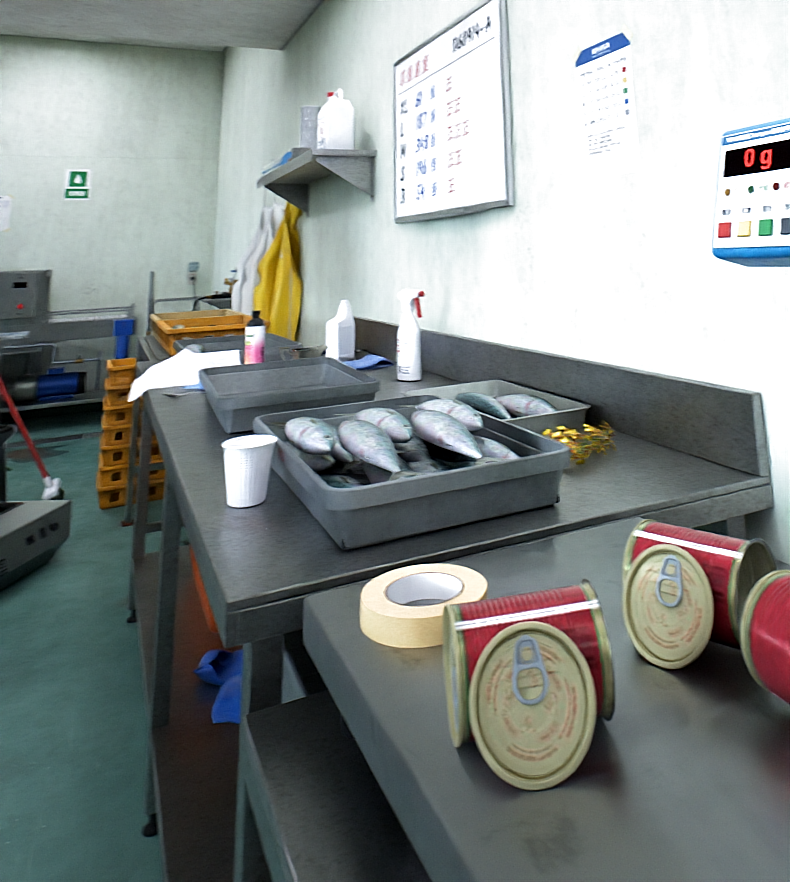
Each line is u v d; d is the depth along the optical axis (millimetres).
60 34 6940
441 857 480
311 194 3960
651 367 1441
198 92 7538
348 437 1143
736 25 1312
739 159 957
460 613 579
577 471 1228
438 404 1328
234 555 934
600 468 1240
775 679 559
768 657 565
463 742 543
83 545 3383
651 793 500
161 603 1743
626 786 507
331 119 3024
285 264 4004
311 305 3779
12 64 6867
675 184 1421
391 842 606
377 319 2874
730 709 586
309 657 1484
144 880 1523
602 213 1623
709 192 1339
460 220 2271
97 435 5611
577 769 526
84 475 4530
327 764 703
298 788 673
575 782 513
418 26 2724
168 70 7459
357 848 602
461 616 576
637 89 1548
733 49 1314
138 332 6823
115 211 6964
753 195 916
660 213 1453
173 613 1749
